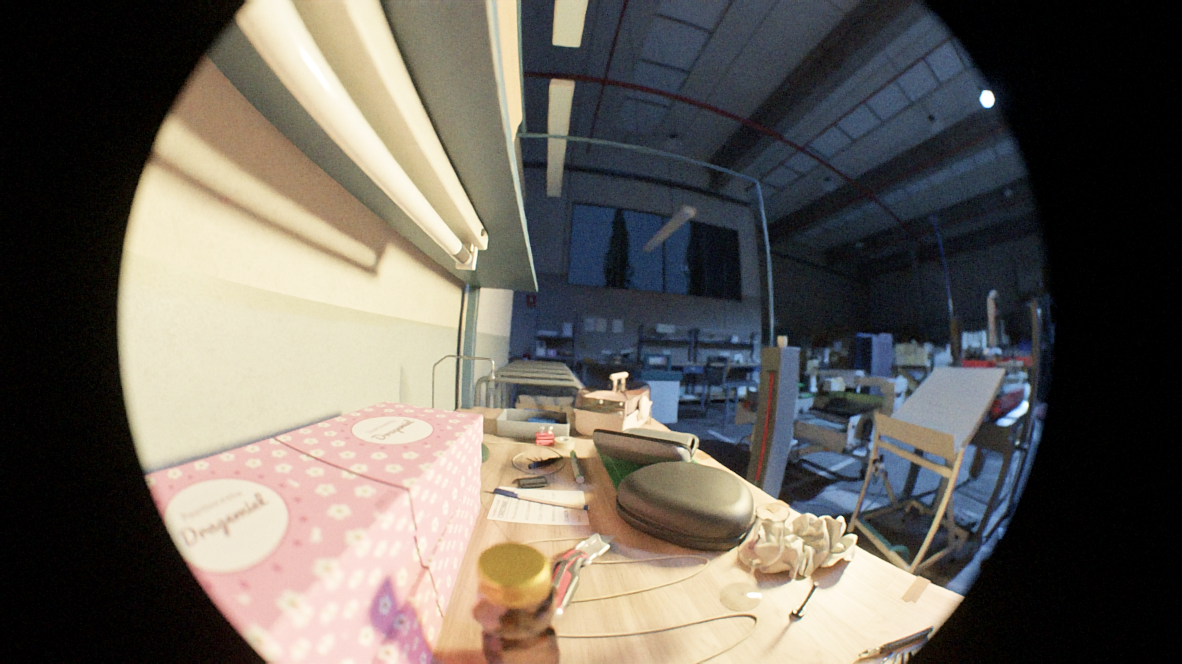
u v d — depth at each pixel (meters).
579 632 0.142
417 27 0.086
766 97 3.595
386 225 0.438
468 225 0.364
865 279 10.702
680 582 0.207
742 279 6.316
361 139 0.123
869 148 3.538
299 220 0.215
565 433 0.708
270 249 0.174
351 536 0.077
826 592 0.118
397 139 0.167
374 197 0.305
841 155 4.280
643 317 5.853
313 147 0.166
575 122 5.335
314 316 0.271
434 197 0.277
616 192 6.019
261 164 0.123
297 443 0.138
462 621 0.133
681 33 2.753
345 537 0.074
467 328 0.956
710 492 0.313
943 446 0.364
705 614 0.151
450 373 0.899
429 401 0.712
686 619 0.149
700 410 4.882
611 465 0.557
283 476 0.090
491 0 0.081
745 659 0.079
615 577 0.225
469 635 0.118
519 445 0.647
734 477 0.357
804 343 8.774
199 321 0.077
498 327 1.796
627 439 0.484
